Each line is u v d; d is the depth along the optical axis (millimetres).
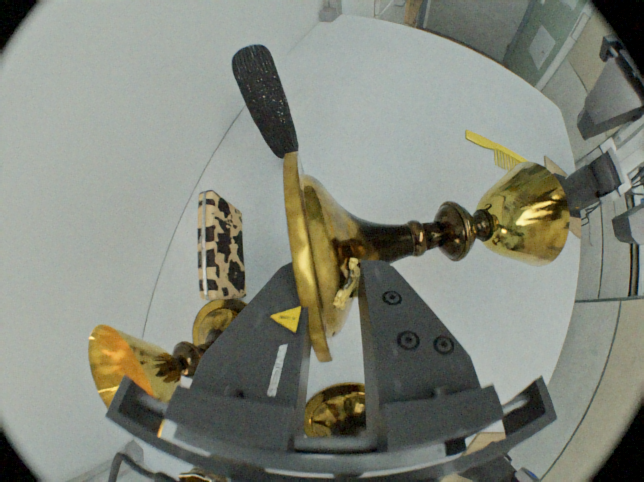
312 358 281
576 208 226
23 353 67
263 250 317
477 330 257
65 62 59
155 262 317
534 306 244
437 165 310
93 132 141
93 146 149
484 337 252
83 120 121
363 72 363
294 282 98
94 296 202
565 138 281
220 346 69
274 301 88
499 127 309
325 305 101
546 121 297
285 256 312
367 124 337
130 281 270
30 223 92
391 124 332
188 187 338
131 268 267
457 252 134
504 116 312
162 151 255
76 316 170
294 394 55
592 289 375
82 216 164
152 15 114
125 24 94
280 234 318
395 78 353
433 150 315
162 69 183
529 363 224
